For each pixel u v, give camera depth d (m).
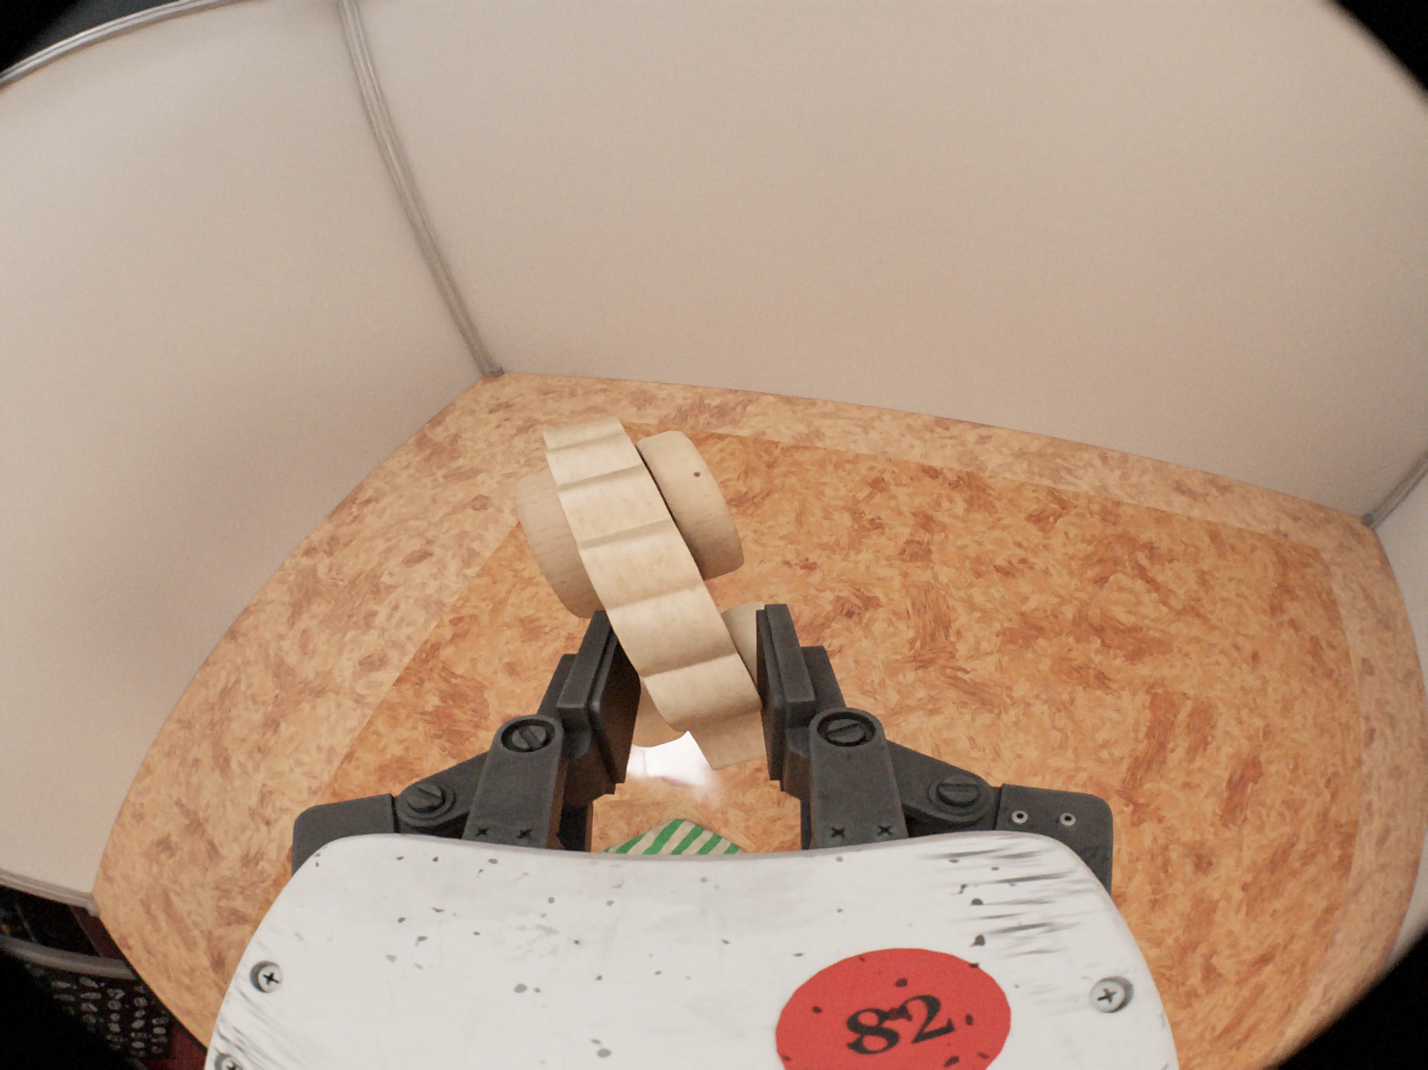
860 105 0.341
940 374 0.586
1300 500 0.446
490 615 0.487
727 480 0.592
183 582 0.429
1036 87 0.256
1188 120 0.202
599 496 0.100
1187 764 0.276
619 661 0.104
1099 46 0.184
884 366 0.608
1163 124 0.222
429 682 0.434
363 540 0.589
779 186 0.450
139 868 0.222
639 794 0.347
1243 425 0.431
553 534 0.139
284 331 0.491
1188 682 0.331
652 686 0.093
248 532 0.516
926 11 0.224
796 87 0.342
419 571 0.540
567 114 0.423
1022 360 0.522
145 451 0.360
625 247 0.576
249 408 0.480
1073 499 0.511
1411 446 0.260
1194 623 0.371
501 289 0.696
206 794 0.324
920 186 0.398
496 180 0.525
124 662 0.342
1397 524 0.314
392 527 0.600
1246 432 0.435
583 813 0.079
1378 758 0.169
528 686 0.426
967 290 0.479
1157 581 0.415
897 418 0.647
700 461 0.147
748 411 0.689
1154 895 0.200
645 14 0.292
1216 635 0.355
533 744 0.075
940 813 0.059
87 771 0.250
